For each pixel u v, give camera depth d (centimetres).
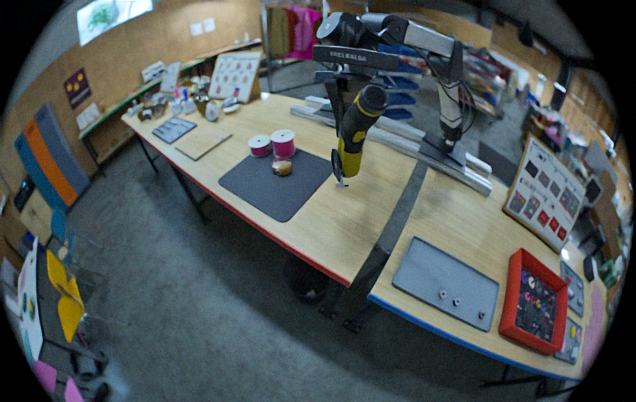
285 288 129.2
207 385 84.7
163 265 136.3
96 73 146.8
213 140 81.3
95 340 81.2
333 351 103.2
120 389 61.5
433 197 60.5
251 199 60.9
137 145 261.9
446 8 546.6
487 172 65.0
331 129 84.4
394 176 66.3
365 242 51.7
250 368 95.6
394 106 187.2
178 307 116.7
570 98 291.0
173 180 197.2
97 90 167.0
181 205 174.5
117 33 133.3
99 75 154.6
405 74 160.9
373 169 68.4
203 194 182.0
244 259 142.0
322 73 43.1
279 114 94.6
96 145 214.1
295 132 83.3
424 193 61.6
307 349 104.4
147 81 231.0
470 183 62.8
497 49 524.1
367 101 23.1
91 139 199.5
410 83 185.8
